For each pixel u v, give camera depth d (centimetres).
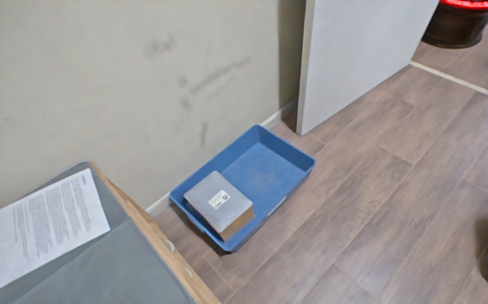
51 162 63.9
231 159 115.3
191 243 97.5
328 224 98.9
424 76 146.1
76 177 61.2
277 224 100.0
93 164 66.3
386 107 133.5
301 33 104.3
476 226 95.4
